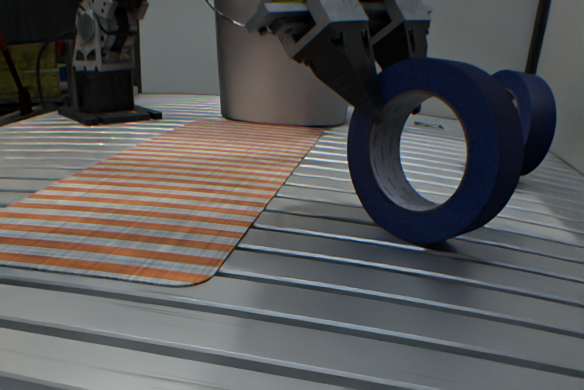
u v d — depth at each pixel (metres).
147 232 0.332
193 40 1.023
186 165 0.491
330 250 0.321
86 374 0.205
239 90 0.715
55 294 0.261
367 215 0.386
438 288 0.284
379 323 0.247
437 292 0.279
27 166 0.503
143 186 0.425
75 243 0.315
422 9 0.324
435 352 0.228
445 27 0.889
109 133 0.656
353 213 0.388
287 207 0.391
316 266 0.299
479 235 0.367
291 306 0.257
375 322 0.248
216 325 0.239
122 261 0.292
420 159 0.592
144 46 1.052
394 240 0.343
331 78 0.295
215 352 0.222
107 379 0.202
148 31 1.030
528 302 0.277
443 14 0.875
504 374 0.216
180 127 0.686
